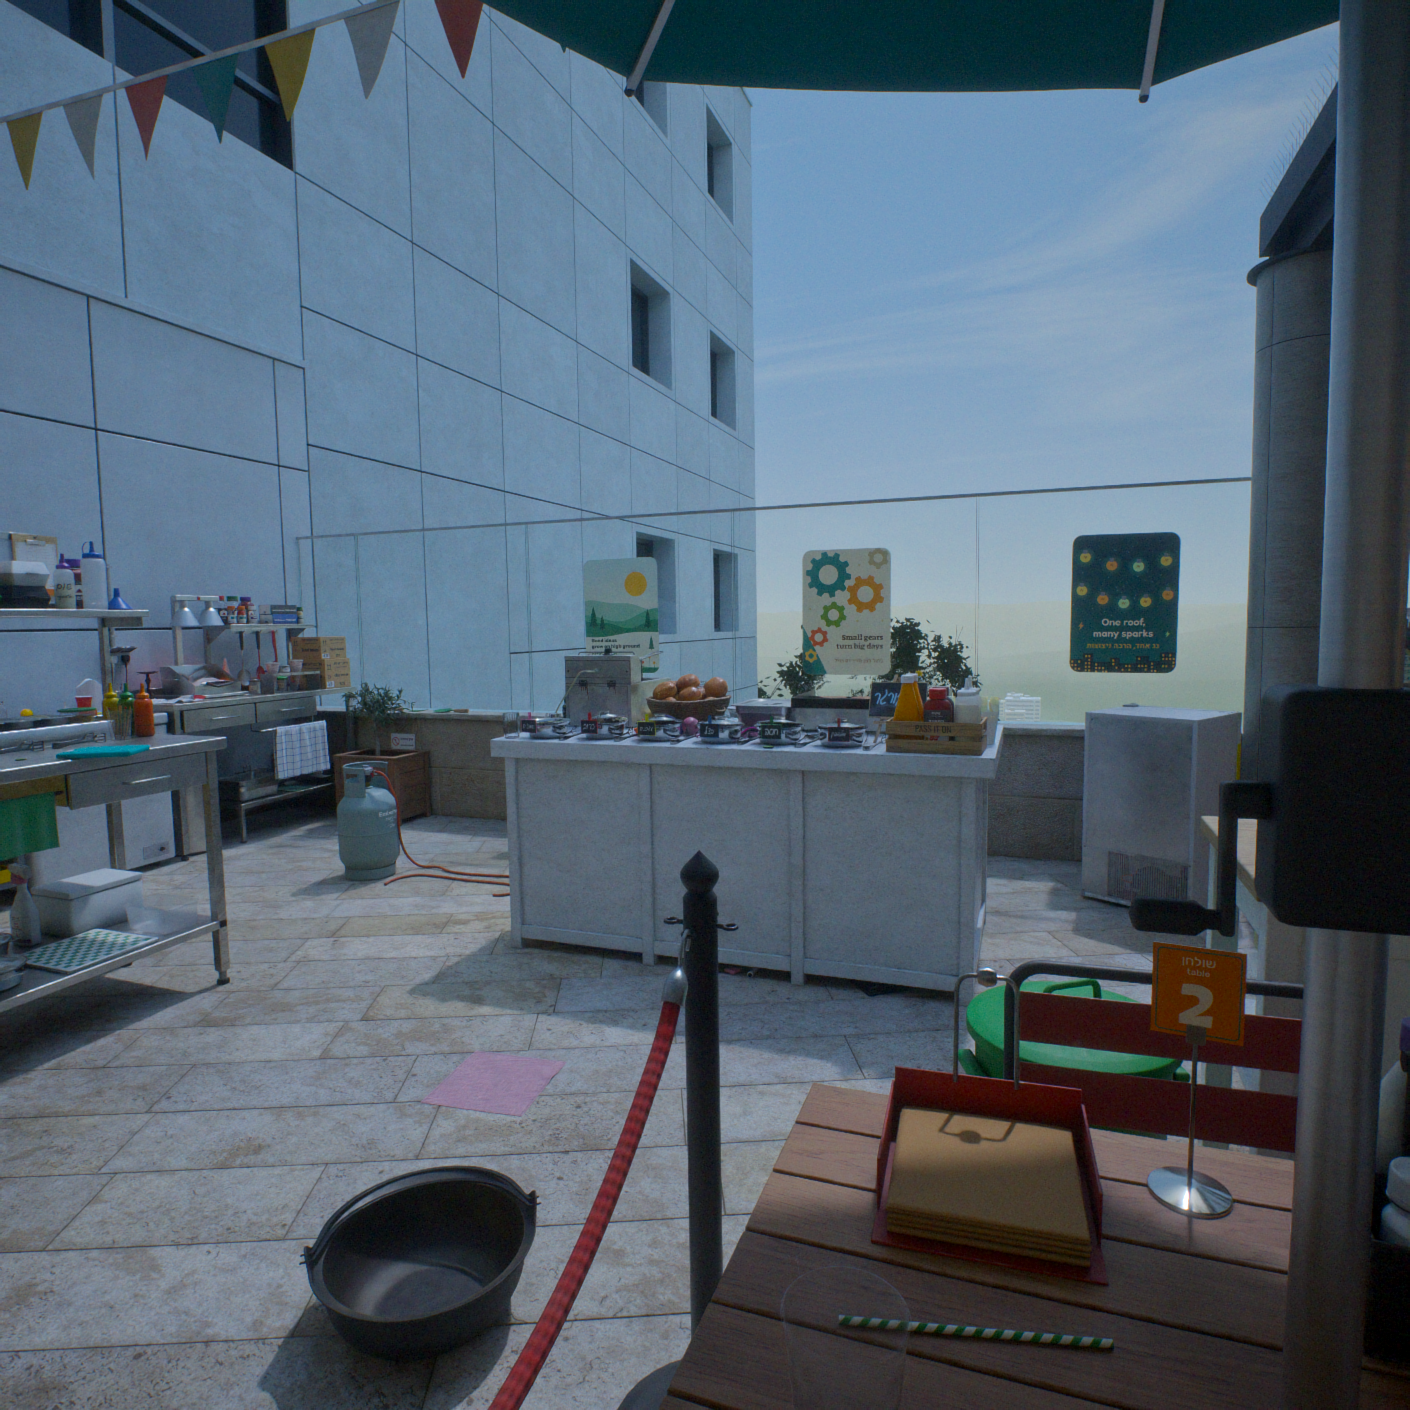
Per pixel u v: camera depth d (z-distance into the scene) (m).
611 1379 1.474
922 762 2.862
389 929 3.722
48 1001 3.026
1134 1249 0.738
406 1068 2.540
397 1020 2.854
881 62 1.350
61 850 4.236
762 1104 2.323
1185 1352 0.631
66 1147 2.159
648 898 3.263
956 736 2.852
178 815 4.853
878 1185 0.794
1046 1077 1.131
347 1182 2.015
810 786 3.029
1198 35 1.312
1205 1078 1.632
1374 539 0.448
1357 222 0.442
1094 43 1.334
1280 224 3.654
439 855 4.925
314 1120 2.274
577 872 3.380
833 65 1.355
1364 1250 0.480
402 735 6.022
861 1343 0.647
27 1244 1.811
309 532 6.504
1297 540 3.727
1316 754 0.455
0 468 4.521
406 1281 1.698
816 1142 0.902
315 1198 1.959
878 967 2.992
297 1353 1.533
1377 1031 0.469
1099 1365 0.622
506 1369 1.496
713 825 3.167
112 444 5.083
